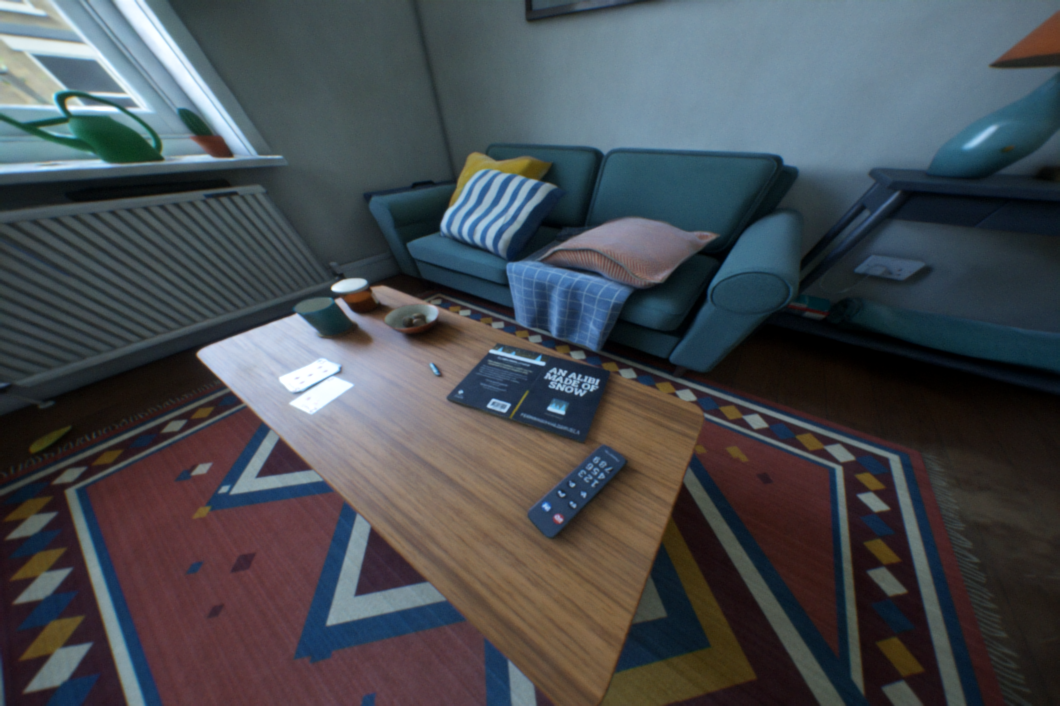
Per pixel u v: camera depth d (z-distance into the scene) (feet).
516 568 1.030
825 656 1.681
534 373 1.785
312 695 1.558
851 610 1.842
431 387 1.740
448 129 5.197
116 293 3.085
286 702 1.539
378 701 1.543
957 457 2.719
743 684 1.595
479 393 1.649
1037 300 3.022
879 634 1.755
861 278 3.660
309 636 1.737
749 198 3.043
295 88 3.540
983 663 1.662
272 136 3.600
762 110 3.047
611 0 2.985
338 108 3.952
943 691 1.579
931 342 2.996
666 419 1.558
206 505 2.331
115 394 3.304
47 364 2.976
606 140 4.013
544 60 3.711
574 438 1.425
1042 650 1.716
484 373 1.783
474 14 3.739
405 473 1.310
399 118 4.595
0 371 2.780
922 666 1.652
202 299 3.649
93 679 1.599
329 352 2.003
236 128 3.261
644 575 1.016
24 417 3.040
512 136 4.673
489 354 1.931
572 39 3.419
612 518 1.163
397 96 4.418
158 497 2.380
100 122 2.618
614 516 1.169
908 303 3.599
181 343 3.902
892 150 2.797
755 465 2.628
